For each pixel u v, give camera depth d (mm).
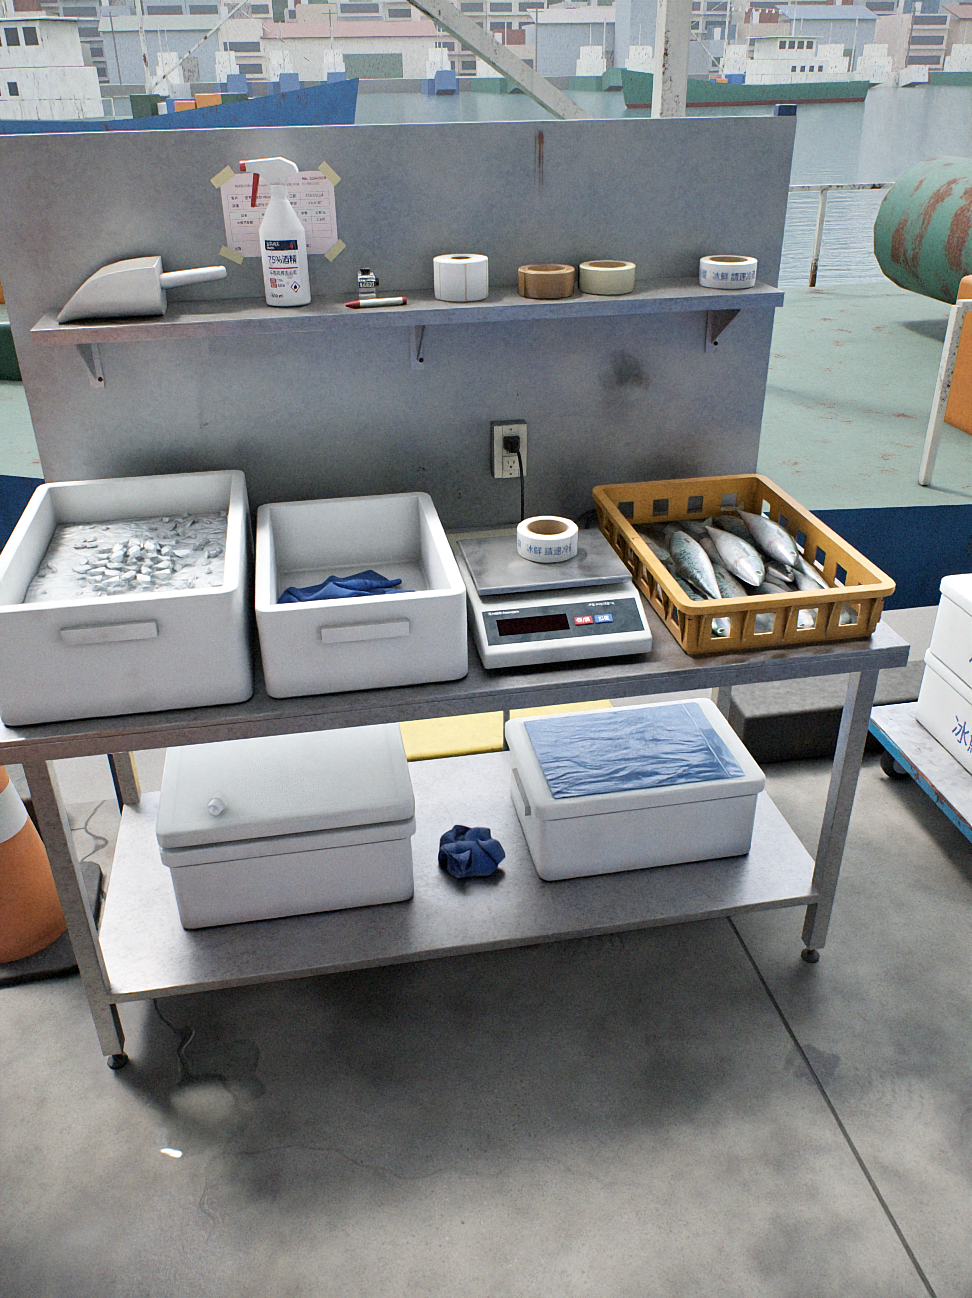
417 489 2303
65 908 1842
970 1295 1646
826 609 1842
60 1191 1823
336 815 2029
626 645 1811
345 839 2058
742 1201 1792
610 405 2290
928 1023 2118
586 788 2170
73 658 1624
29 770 1698
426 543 2008
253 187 1877
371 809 2040
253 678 1763
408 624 1687
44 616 1583
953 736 2580
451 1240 1739
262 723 1698
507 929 2092
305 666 1703
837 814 2067
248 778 2137
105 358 2057
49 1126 1937
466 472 2304
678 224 2131
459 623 1719
